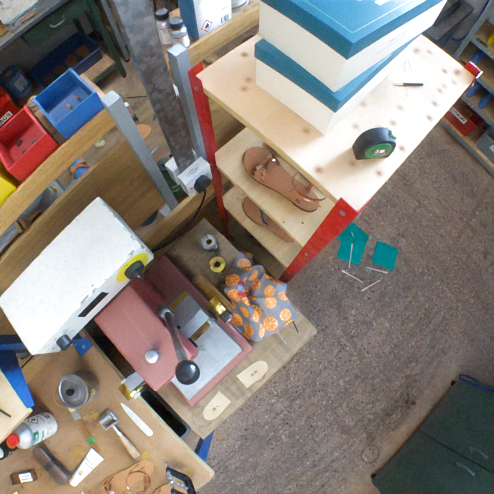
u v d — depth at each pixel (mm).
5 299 527
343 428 1741
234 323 1074
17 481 876
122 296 675
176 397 1064
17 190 516
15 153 569
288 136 517
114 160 677
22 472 892
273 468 1699
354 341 1856
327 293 1924
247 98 536
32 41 1516
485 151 1975
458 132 2054
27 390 611
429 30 1366
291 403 1786
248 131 878
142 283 899
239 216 1160
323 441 1728
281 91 504
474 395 1460
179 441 947
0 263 605
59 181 1191
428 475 1274
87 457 909
